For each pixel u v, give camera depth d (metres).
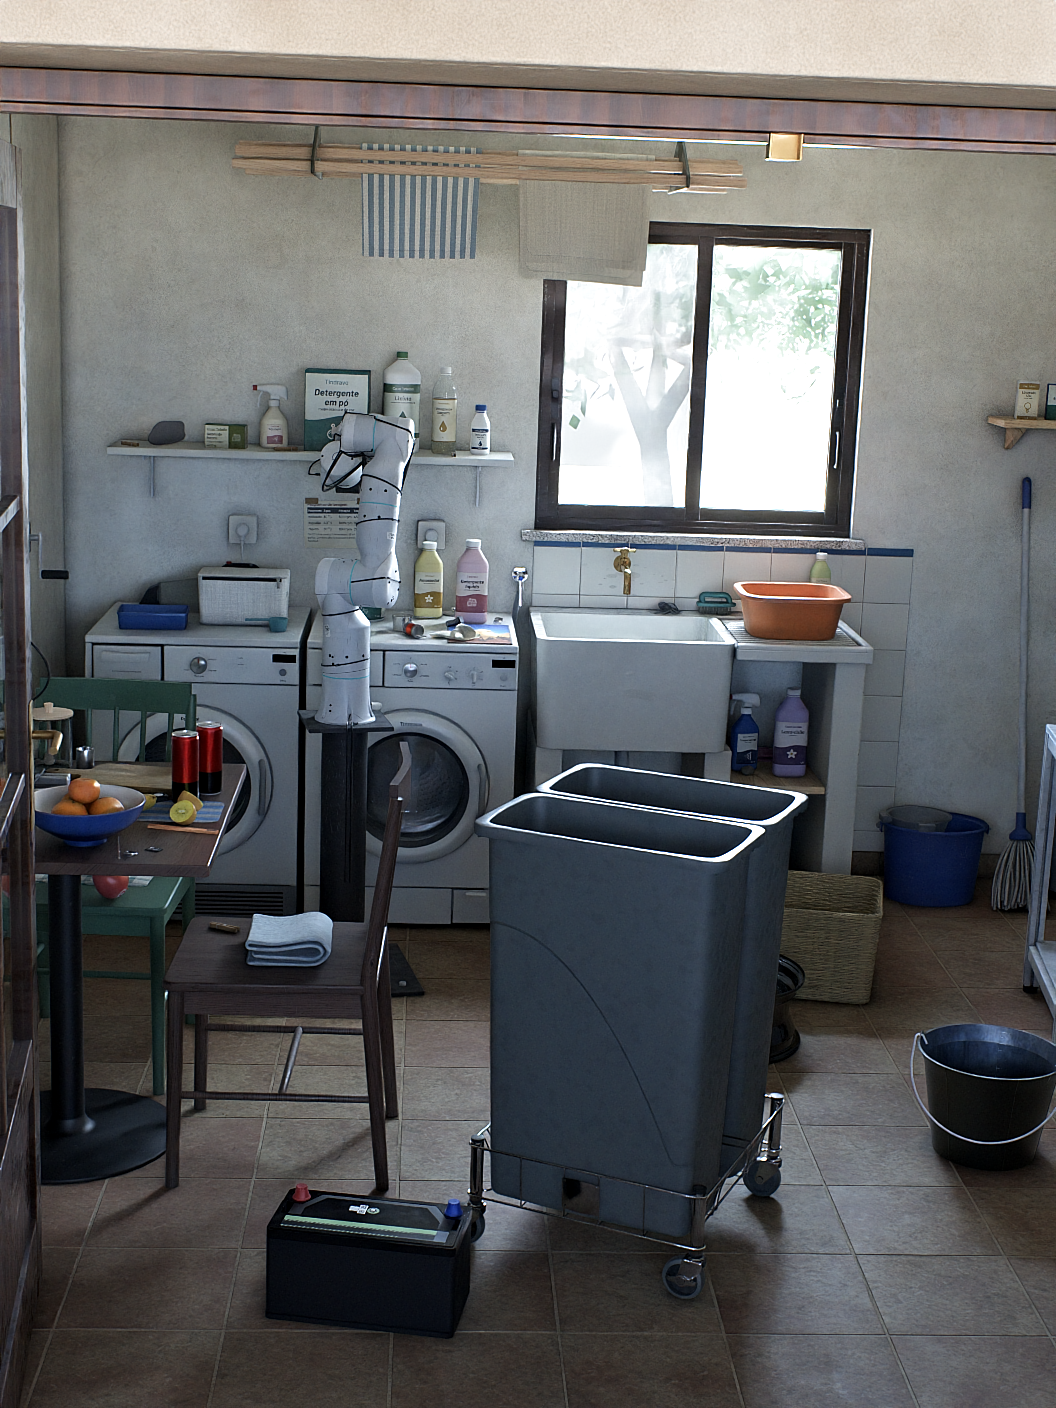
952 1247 4.011
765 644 5.741
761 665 6.323
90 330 5.998
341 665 5.166
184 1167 4.238
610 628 6.148
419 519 6.170
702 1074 3.694
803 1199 4.195
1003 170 6.024
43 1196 4.085
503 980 3.806
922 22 2.073
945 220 6.048
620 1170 3.777
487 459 5.898
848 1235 4.045
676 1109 3.700
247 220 5.950
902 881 6.192
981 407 6.177
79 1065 4.320
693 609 6.269
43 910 4.498
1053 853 6.285
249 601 5.763
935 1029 4.533
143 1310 3.660
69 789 3.928
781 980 5.112
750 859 3.848
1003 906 6.157
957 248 6.068
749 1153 4.070
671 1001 3.658
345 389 5.894
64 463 6.081
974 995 5.431
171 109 2.324
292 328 6.025
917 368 6.142
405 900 5.785
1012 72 2.089
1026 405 6.050
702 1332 3.655
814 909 5.624
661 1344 3.609
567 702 5.749
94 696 4.873
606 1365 3.533
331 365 6.055
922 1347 3.631
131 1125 4.396
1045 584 6.310
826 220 6.031
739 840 3.792
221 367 6.040
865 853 6.466
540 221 4.934
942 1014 5.282
